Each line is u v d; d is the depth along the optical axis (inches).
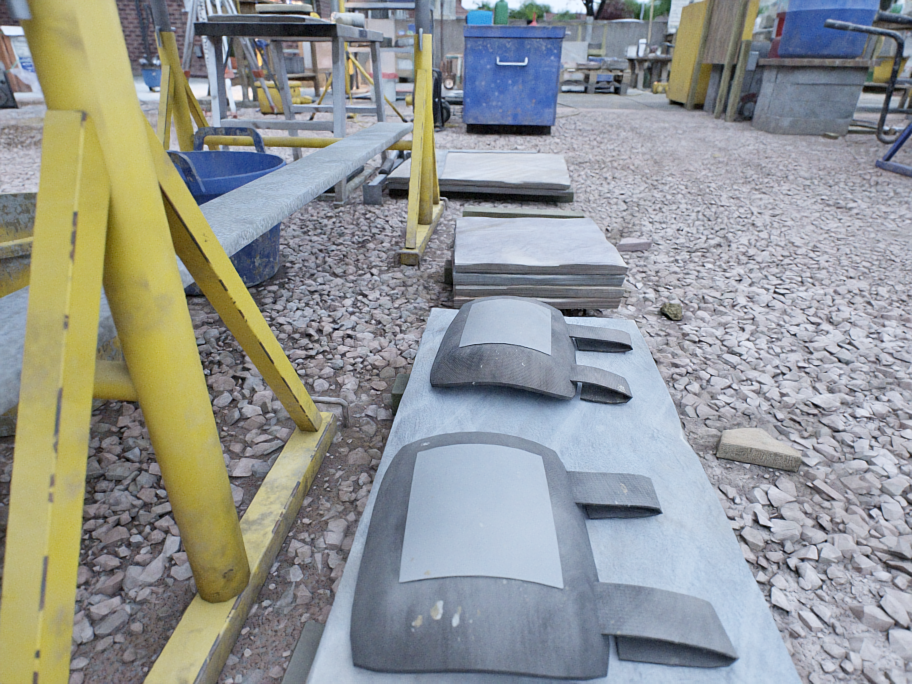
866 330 38.18
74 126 10.29
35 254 10.25
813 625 18.08
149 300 12.38
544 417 21.41
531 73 121.56
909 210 69.36
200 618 16.62
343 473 24.46
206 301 41.30
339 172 34.78
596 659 11.95
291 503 21.20
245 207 25.86
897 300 42.85
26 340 10.20
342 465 24.91
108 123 10.68
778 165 98.05
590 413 21.67
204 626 16.39
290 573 19.41
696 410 29.01
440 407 21.90
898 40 116.14
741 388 31.13
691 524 16.56
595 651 11.98
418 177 48.72
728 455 25.33
